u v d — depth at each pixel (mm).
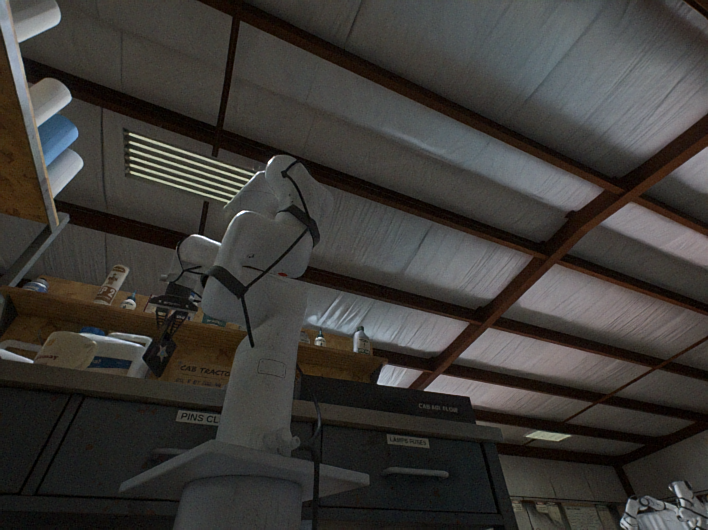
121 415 619
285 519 380
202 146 3747
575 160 4082
